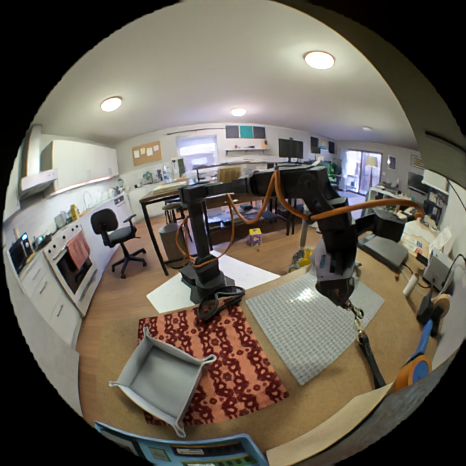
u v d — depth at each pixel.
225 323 0.326
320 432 0.057
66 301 0.625
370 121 1.944
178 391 0.165
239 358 0.245
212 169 4.200
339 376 0.169
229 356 0.250
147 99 1.304
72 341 0.481
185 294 0.605
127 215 2.880
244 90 1.701
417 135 0.087
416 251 0.442
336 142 5.335
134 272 1.631
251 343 0.276
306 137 4.741
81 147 1.121
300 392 0.163
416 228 0.673
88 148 1.344
